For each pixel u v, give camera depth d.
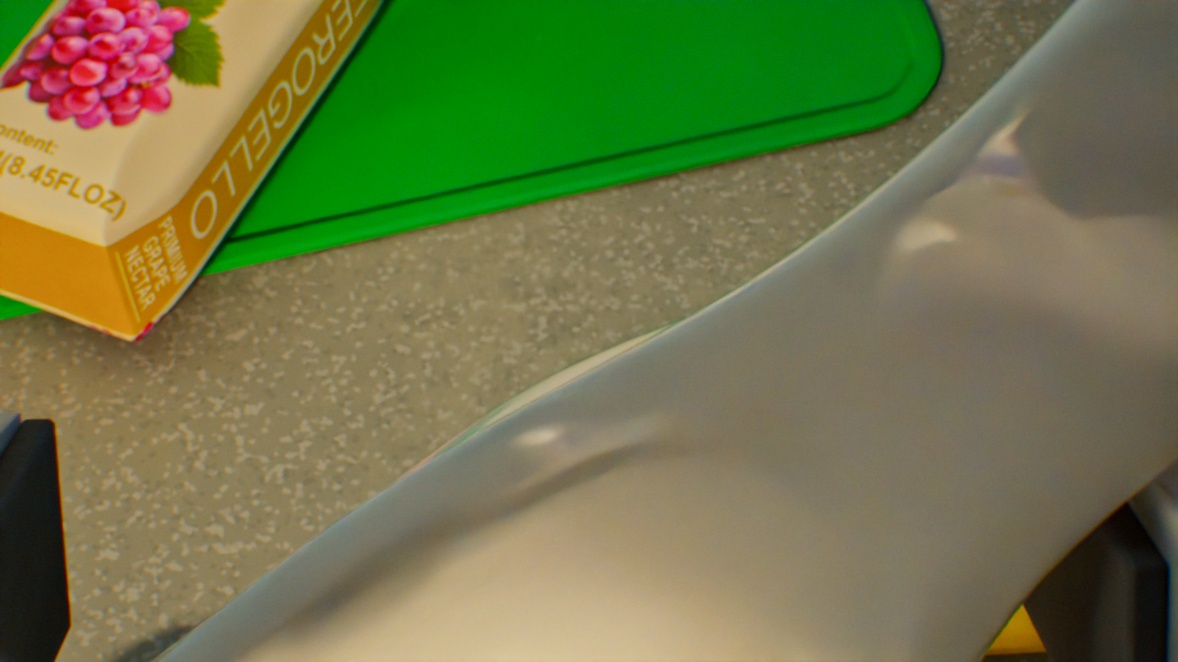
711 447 0.141
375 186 0.536
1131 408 0.128
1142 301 0.124
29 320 0.525
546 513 0.148
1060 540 0.137
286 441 0.504
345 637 0.152
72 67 0.505
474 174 0.537
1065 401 0.130
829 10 0.556
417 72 0.553
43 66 0.505
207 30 0.508
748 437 0.140
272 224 0.532
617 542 0.152
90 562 0.491
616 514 0.148
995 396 0.131
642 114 0.543
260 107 0.516
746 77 0.547
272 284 0.526
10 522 0.149
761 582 0.149
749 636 0.153
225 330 0.520
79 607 0.486
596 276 0.522
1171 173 0.120
